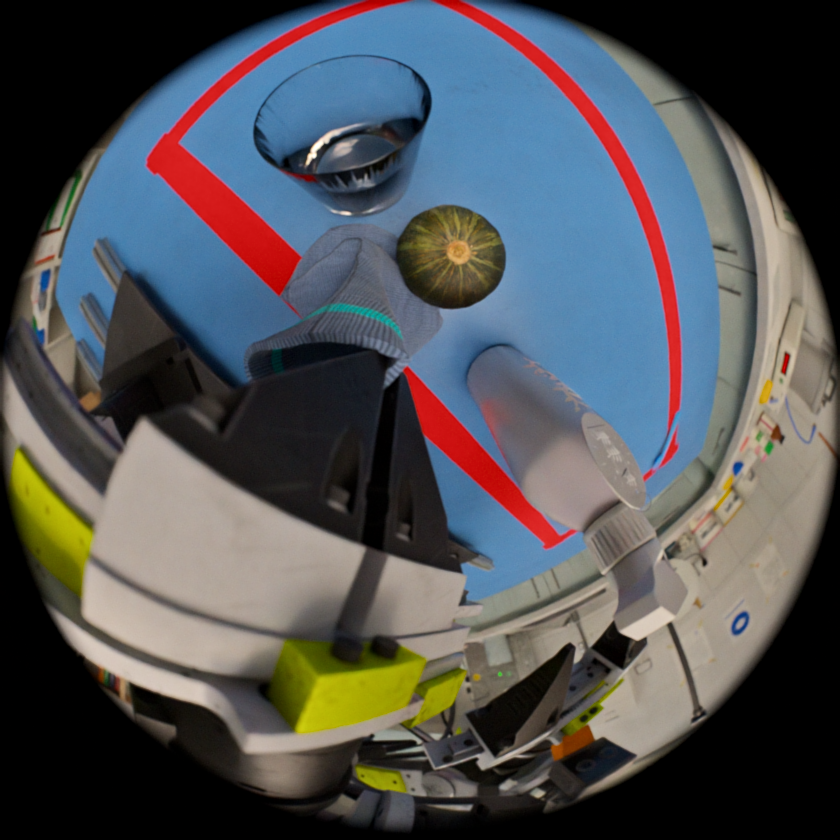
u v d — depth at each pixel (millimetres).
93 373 137
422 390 237
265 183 120
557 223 160
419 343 199
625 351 234
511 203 152
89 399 675
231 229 135
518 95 84
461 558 385
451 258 129
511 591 865
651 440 335
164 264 129
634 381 259
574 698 66
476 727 56
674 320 213
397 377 91
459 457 288
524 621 711
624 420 294
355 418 58
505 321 208
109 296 116
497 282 143
